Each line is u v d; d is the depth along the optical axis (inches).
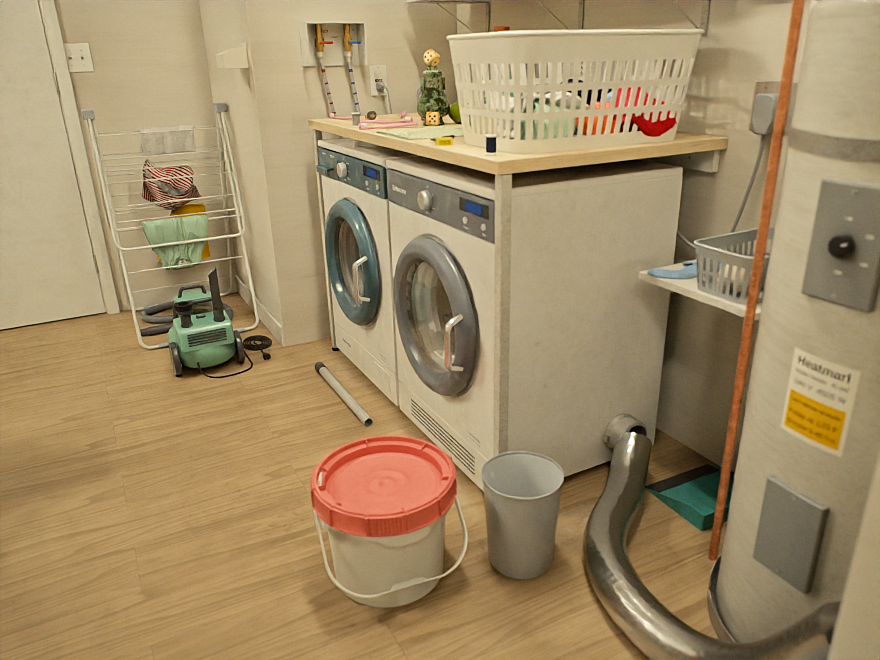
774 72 63.11
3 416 93.04
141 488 76.70
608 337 71.67
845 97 38.12
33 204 118.78
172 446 84.90
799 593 47.33
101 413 93.25
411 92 109.83
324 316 115.14
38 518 72.04
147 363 108.33
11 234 118.65
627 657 53.98
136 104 121.37
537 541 60.39
